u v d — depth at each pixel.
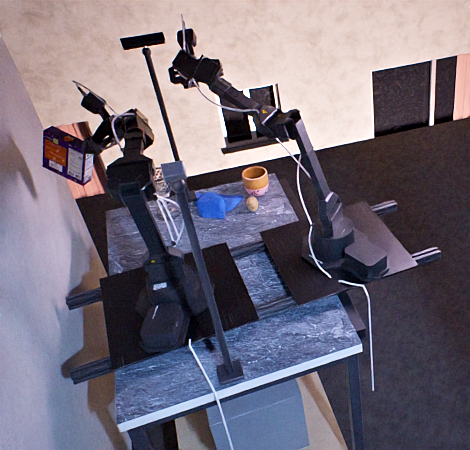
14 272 1.428
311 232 1.857
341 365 2.534
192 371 1.480
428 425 2.280
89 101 1.558
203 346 1.545
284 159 3.969
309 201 3.552
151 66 1.803
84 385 1.770
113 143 1.621
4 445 1.156
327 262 1.722
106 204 3.625
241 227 1.958
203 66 1.541
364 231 1.849
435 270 2.996
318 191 1.650
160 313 1.522
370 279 1.656
